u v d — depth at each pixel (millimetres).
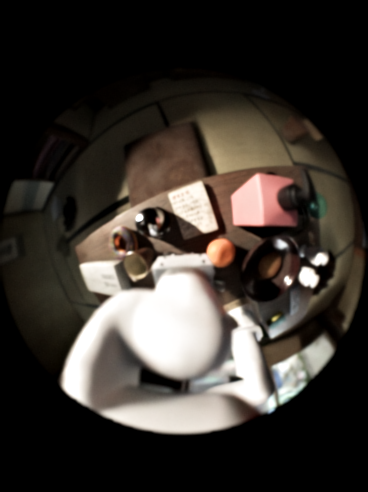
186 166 442
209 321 55
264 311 283
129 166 479
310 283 149
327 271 388
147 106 355
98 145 497
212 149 440
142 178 492
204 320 55
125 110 367
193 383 2027
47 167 404
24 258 475
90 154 527
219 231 247
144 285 323
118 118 402
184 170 451
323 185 285
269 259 219
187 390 758
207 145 436
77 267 862
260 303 277
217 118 355
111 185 581
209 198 232
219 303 75
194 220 239
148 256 230
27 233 546
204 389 1696
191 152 417
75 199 659
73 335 949
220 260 214
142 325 53
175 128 383
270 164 394
